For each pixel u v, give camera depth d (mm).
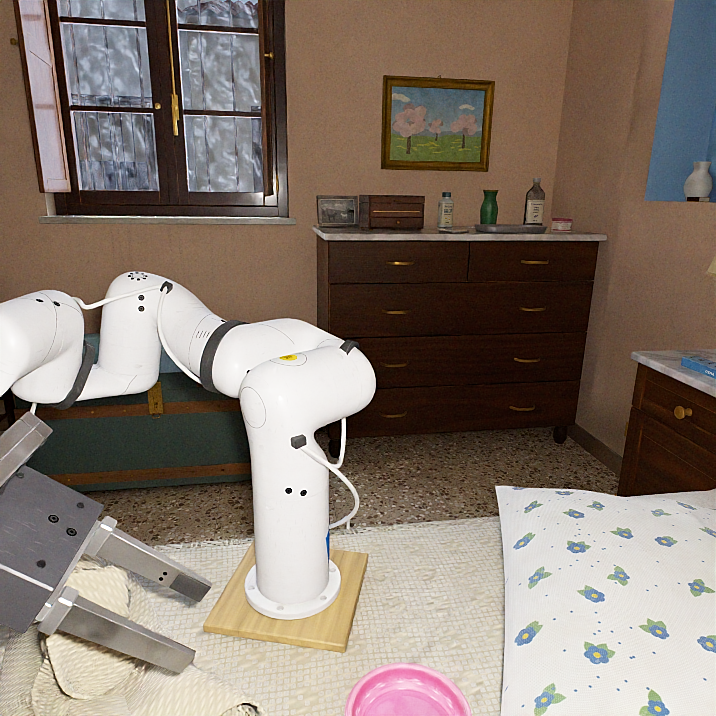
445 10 2347
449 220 2470
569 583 592
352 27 2307
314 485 656
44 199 2298
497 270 2163
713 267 1377
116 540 490
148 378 806
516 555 686
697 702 451
